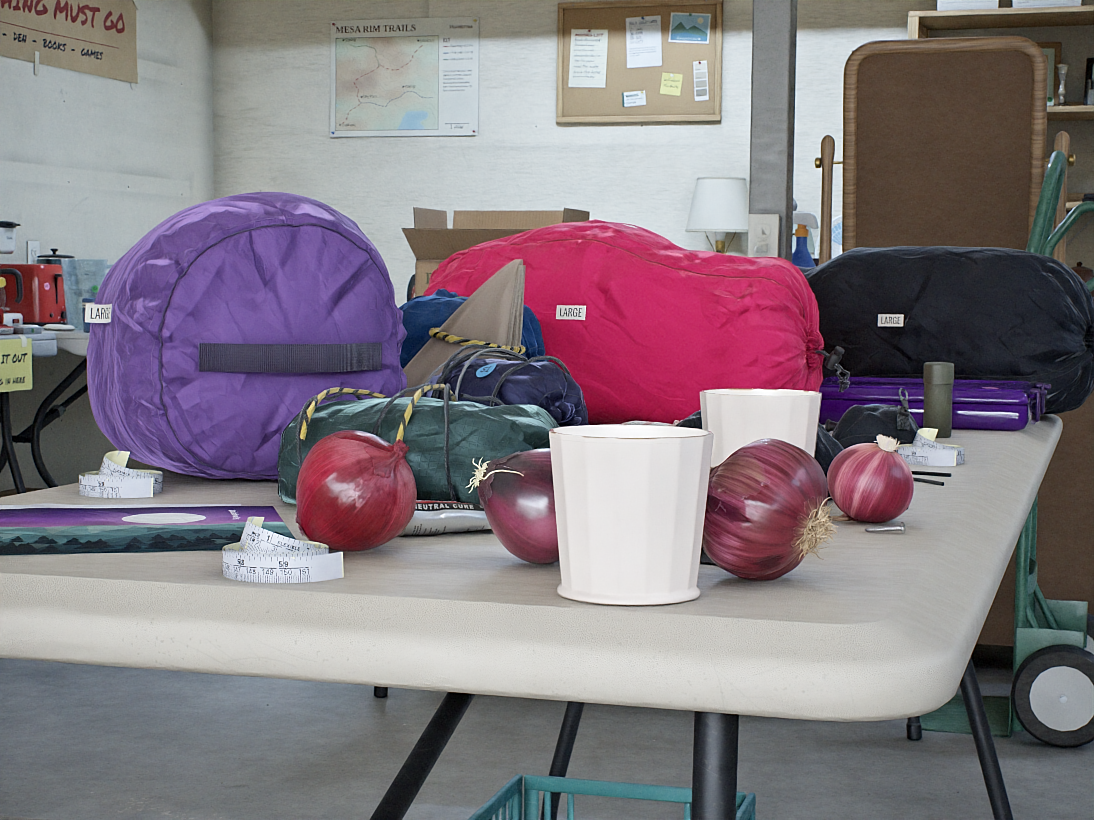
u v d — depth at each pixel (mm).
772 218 4331
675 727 3856
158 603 1018
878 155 4433
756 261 2033
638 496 969
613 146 7011
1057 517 4351
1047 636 3766
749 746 3707
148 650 1004
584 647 938
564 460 985
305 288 1507
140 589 1034
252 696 4099
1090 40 6506
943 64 4357
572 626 956
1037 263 2400
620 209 7018
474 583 1045
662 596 980
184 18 7223
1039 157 4327
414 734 3774
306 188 7375
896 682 905
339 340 1518
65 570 1076
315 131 7349
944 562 1167
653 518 972
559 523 1000
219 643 991
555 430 1017
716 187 6642
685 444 974
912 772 3528
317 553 1061
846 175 4459
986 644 4780
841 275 2480
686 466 977
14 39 6127
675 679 921
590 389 2042
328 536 1143
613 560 976
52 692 4122
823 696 902
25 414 6254
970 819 3226
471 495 1322
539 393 1543
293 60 7356
